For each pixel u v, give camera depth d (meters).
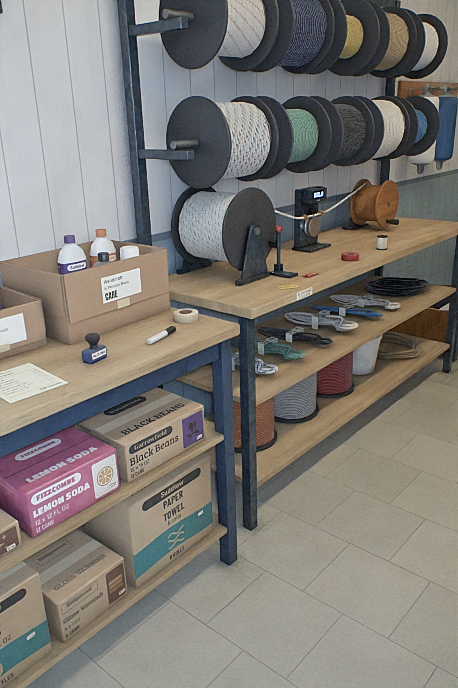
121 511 1.727
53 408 1.370
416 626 1.842
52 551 1.768
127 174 2.158
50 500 1.486
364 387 3.005
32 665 1.560
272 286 2.205
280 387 2.241
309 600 1.952
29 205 1.896
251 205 2.214
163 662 1.747
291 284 2.223
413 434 2.926
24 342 1.644
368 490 2.507
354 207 3.137
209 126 1.996
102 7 1.939
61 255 1.864
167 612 1.922
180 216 2.298
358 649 1.770
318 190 2.676
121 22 1.962
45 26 1.809
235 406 2.402
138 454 1.688
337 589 1.994
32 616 1.523
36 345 1.679
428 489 2.501
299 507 2.412
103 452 1.596
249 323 1.993
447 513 2.350
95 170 2.052
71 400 1.404
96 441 1.651
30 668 1.551
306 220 2.732
